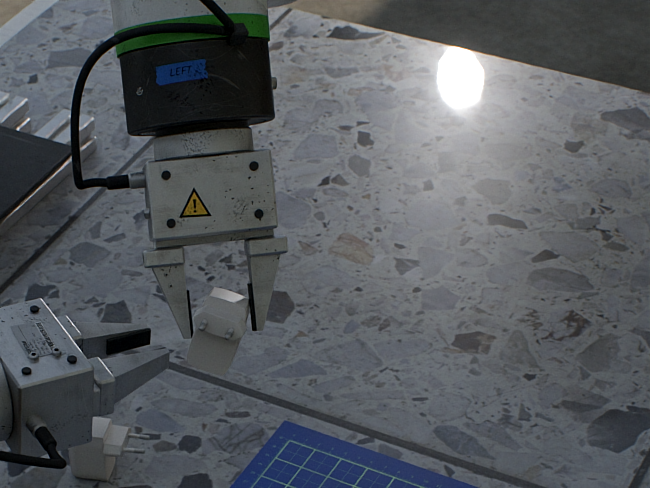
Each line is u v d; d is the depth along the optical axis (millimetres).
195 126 1197
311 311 1740
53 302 1769
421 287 1761
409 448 1587
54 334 1166
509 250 1800
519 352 1679
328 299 1753
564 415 1611
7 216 1855
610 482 1543
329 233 1835
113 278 1794
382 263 1793
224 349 1223
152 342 1715
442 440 1593
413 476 1556
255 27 1192
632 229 1817
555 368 1660
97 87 2071
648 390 1631
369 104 2017
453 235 1823
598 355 1671
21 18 2207
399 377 1660
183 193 1201
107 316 1748
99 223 1867
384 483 1551
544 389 1638
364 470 1565
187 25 1165
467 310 1730
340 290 1763
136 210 1881
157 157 1219
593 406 1618
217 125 1199
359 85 2048
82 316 1750
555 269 1773
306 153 1948
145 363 1185
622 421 1601
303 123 1993
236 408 1638
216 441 1605
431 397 1637
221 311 1213
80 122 1939
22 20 2203
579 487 1540
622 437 1585
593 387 1637
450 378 1656
